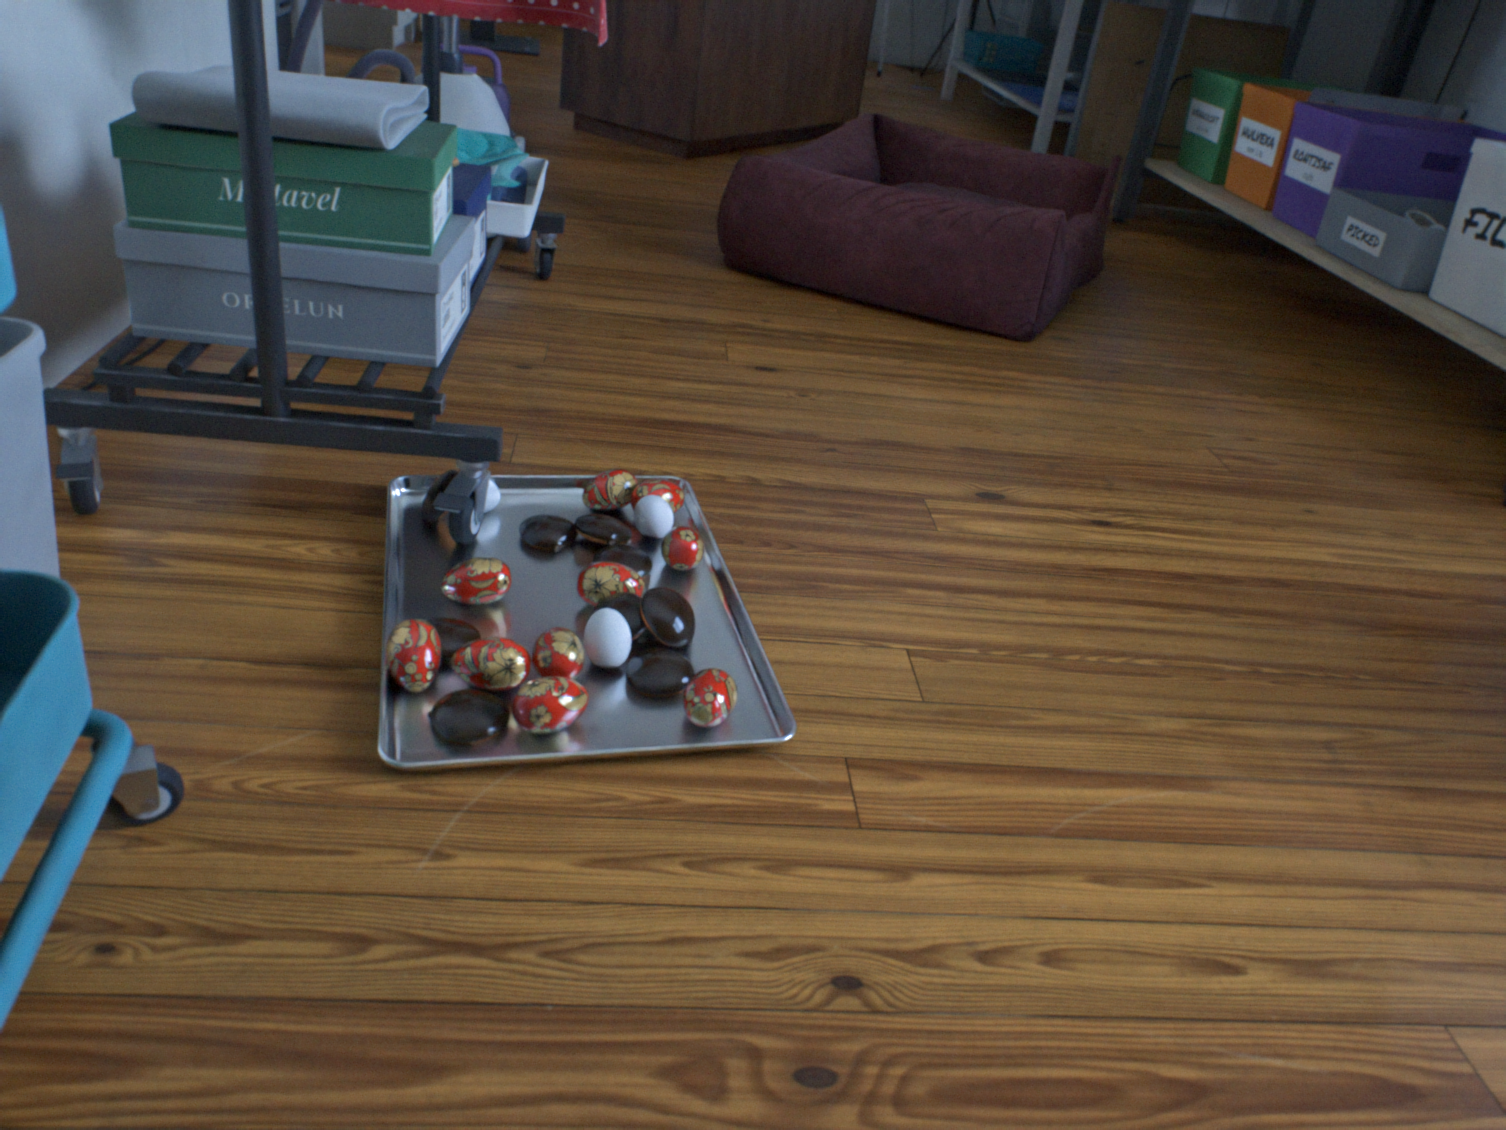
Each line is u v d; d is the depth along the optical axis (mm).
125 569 1125
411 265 1162
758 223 2223
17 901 771
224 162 1109
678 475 1469
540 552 1256
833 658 1152
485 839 876
